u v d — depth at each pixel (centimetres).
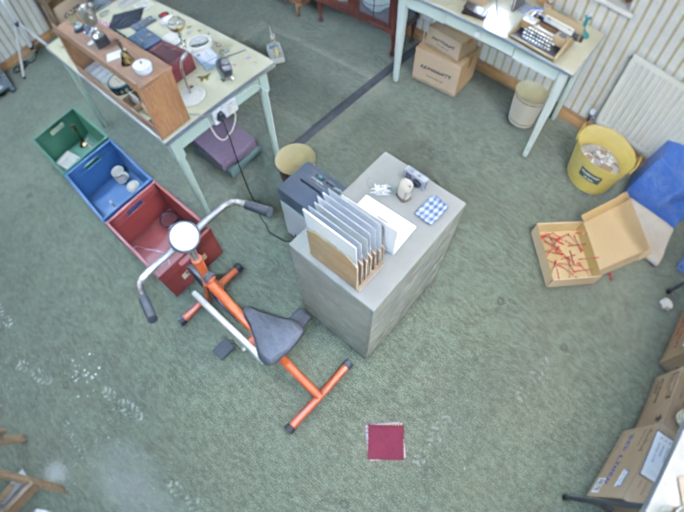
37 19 324.4
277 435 196.0
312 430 197.1
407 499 182.6
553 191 258.4
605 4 205.4
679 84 206.3
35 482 160.7
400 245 159.2
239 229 246.7
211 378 208.1
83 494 180.1
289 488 185.1
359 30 331.6
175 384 206.5
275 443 194.3
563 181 262.1
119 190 259.5
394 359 212.4
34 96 308.6
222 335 218.3
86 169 248.1
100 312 223.6
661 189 227.3
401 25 258.5
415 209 166.7
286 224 237.5
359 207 147.5
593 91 256.1
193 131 196.6
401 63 311.7
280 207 253.3
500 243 241.7
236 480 186.4
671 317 219.4
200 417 199.4
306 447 193.6
